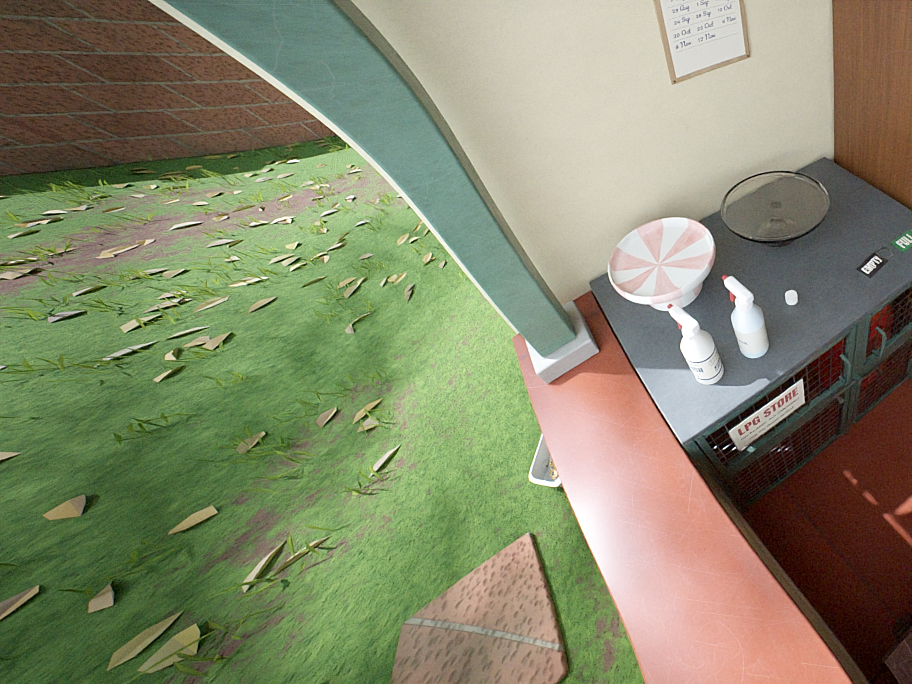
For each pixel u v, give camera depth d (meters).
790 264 1.140
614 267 1.022
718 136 1.175
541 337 0.911
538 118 0.818
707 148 1.175
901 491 1.435
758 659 0.569
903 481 1.461
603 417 0.901
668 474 0.808
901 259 1.126
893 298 1.085
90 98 3.773
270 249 2.724
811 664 0.560
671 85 0.989
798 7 1.071
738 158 1.269
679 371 0.935
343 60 0.443
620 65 0.873
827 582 1.232
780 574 1.120
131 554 1.397
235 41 0.405
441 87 0.651
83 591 1.364
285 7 0.407
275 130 4.280
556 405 0.923
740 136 1.225
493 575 1.228
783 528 1.375
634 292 0.964
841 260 1.138
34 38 3.559
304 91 0.441
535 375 0.982
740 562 0.683
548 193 0.935
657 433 0.873
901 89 1.091
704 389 0.901
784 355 0.949
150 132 3.971
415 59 0.604
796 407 1.099
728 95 1.114
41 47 3.586
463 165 0.606
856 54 1.150
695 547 0.704
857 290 1.064
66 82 3.698
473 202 0.646
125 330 2.248
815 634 0.591
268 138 4.287
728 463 1.059
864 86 1.199
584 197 1.009
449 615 1.162
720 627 0.604
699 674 0.558
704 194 1.266
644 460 0.830
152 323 2.278
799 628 0.598
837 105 1.346
